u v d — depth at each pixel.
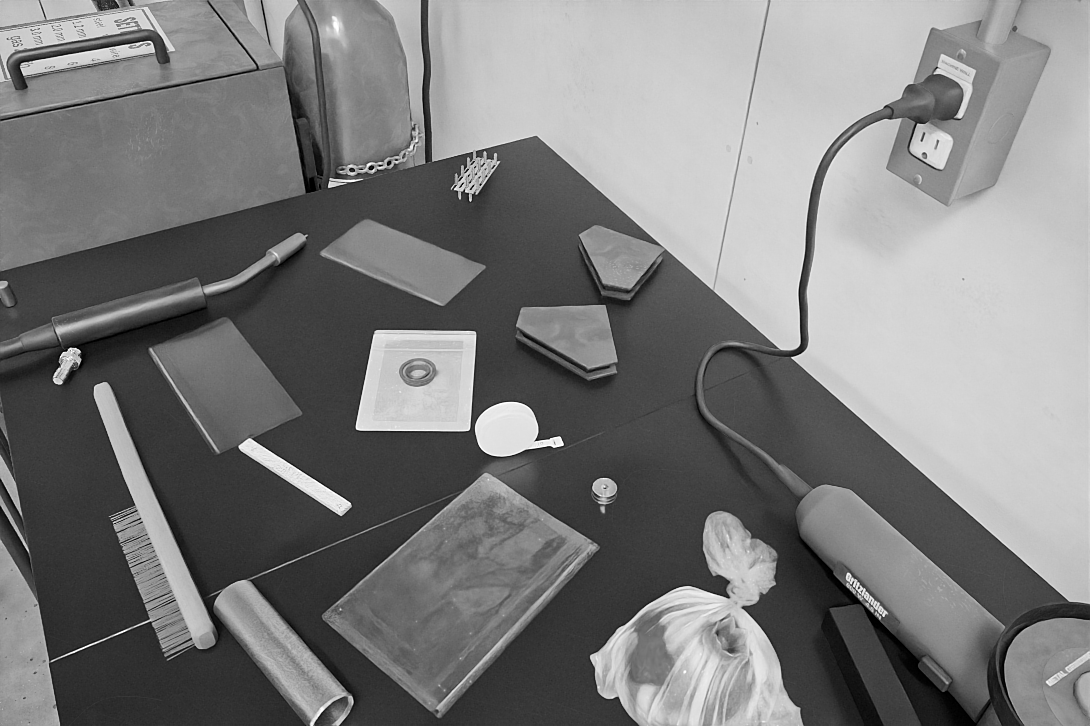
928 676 0.597
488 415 0.739
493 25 1.287
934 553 0.706
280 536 0.700
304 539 0.699
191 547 0.690
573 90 1.150
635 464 0.766
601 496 0.726
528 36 1.208
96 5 1.763
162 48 1.084
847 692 0.617
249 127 1.143
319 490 0.729
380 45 1.229
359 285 0.939
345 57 1.209
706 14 0.881
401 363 0.852
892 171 0.674
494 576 0.678
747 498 0.741
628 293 0.937
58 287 0.923
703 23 0.889
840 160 0.789
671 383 0.842
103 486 0.732
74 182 1.073
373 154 1.305
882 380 0.831
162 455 0.758
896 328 0.795
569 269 0.970
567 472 0.757
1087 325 0.635
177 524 0.706
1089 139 0.592
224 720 0.590
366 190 1.077
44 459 0.751
